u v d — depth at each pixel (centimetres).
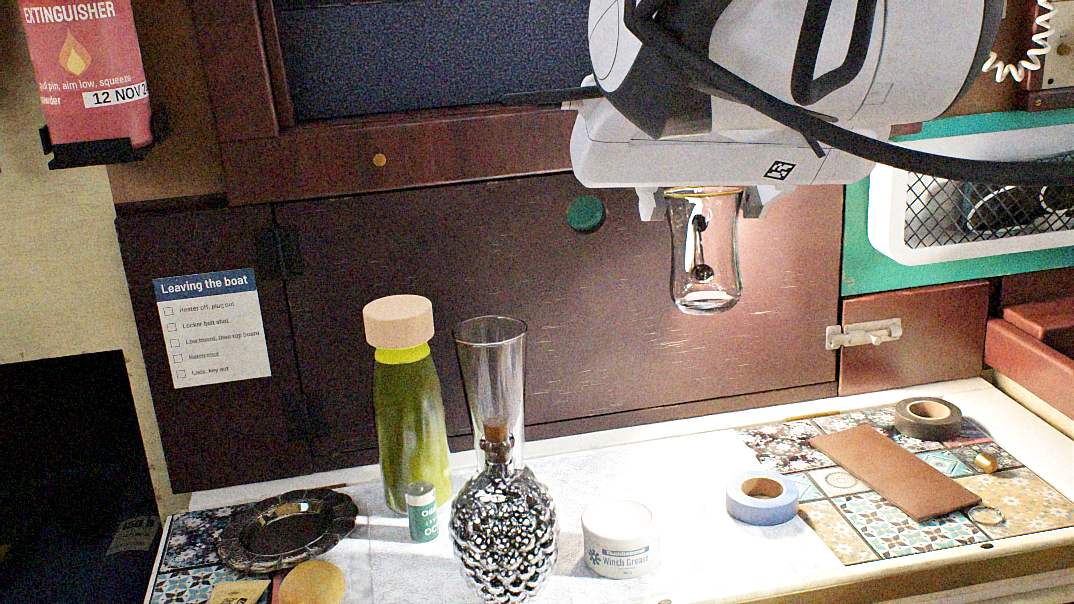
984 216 106.6
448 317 100.4
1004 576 82.9
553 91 59.4
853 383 111.8
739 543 87.2
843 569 81.2
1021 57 103.5
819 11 31.9
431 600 82.6
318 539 90.1
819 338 109.1
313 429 101.4
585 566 85.5
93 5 79.0
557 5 97.3
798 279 106.2
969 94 104.5
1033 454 98.5
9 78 87.4
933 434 101.7
